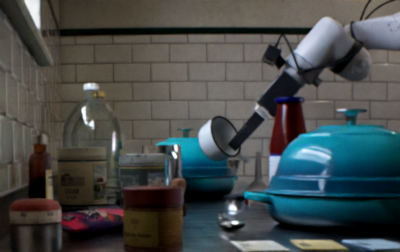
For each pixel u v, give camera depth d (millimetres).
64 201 1328
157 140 2545
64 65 2522
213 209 1284
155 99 2527
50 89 1967
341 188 852
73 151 1302
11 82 1074
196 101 2522
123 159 1226
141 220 717
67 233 923
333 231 882
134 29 2492
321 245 744
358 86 2493
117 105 2534
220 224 917
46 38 1824
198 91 2518
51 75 2023
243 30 2478
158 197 709
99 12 2495
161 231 715
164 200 711
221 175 1597
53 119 2086
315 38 1261
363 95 2496
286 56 2488
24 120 1262
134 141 2548
